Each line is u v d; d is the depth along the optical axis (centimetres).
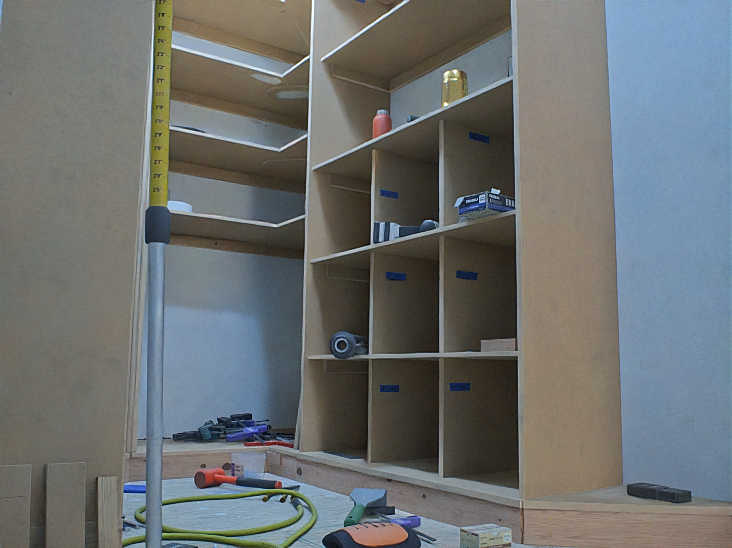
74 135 143.1
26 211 136.3
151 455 121.0
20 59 138.5
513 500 171.3
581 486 182.7
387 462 238.1
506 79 191.0
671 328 185.4
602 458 188.7
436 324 258.3
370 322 243.0
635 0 204.0
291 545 165.0
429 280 258.6
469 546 160.7
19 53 138.5
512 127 226.3
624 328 197.6
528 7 191.6
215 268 324.5
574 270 190.3
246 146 295.2
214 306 322.2
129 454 250.7
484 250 224.0
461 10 244.1
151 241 123.5
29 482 129.0
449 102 217.1
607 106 207.4
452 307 213.6
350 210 287.7
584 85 202.1
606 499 170.8
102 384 141.0
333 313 277.6
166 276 310.8
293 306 345.7
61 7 144.2
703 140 182.4
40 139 139.2
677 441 180.8
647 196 195.2
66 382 137.1
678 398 181.8
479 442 214.0
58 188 140.2
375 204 248.3
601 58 208.5
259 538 171.3
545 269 183.6
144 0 154.8
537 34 192.5
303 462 258.6
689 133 186.0
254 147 296.5
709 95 182.0
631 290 196.8
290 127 355.8
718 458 171.2
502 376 222.5
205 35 332.0
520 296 177.9
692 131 185.3
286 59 356.5
